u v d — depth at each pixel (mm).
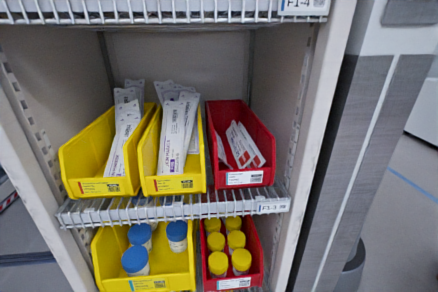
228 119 597
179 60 661
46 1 218
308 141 314
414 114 2389
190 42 640
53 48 388
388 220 1366
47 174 349
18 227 1350
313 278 481
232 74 695
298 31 349
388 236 1257
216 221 628
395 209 1452
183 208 364
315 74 282
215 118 592
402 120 308
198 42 642
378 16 244
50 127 369
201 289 752
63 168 330
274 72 466
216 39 643
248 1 233
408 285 1009
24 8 217
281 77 428
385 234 1270
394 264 1103
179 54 653
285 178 408
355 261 910
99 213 353
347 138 314
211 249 560
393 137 321
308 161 330
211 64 675
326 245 429
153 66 662
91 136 414
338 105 302
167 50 645
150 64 659
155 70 668
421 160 2018
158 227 683
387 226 1323
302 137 327
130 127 471
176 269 558
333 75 271
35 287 1020
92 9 224
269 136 363
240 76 700
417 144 2316
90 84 515
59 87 399
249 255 529
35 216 332
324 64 264
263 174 368
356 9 263
